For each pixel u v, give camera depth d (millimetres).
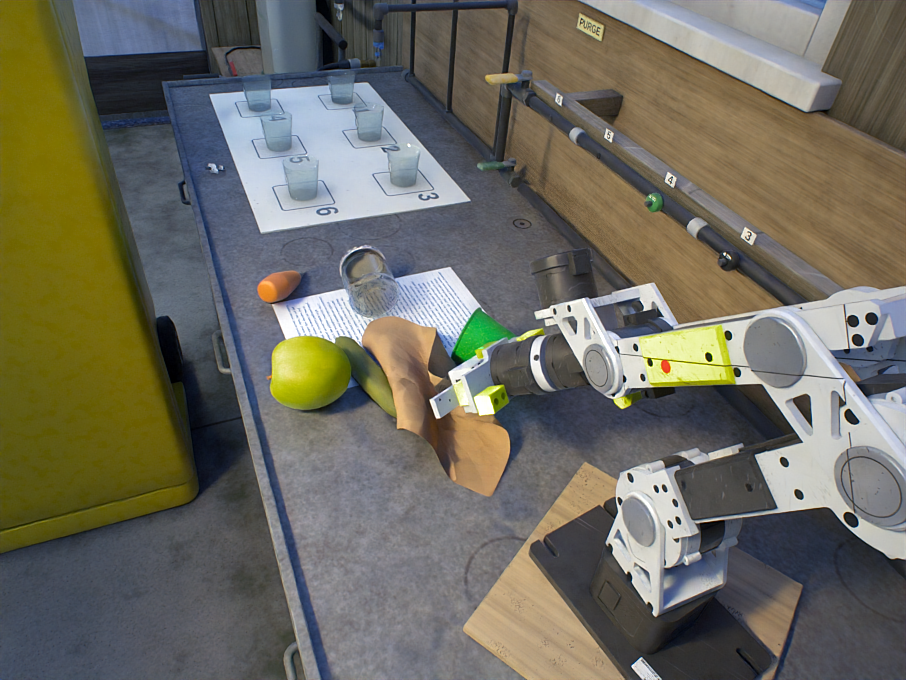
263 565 1498
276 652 1352
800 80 678
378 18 1029
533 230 1179
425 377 844
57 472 1385
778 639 615
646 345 478
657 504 505
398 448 771
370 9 2000
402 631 605
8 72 917
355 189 1243
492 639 596
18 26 889
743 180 790
